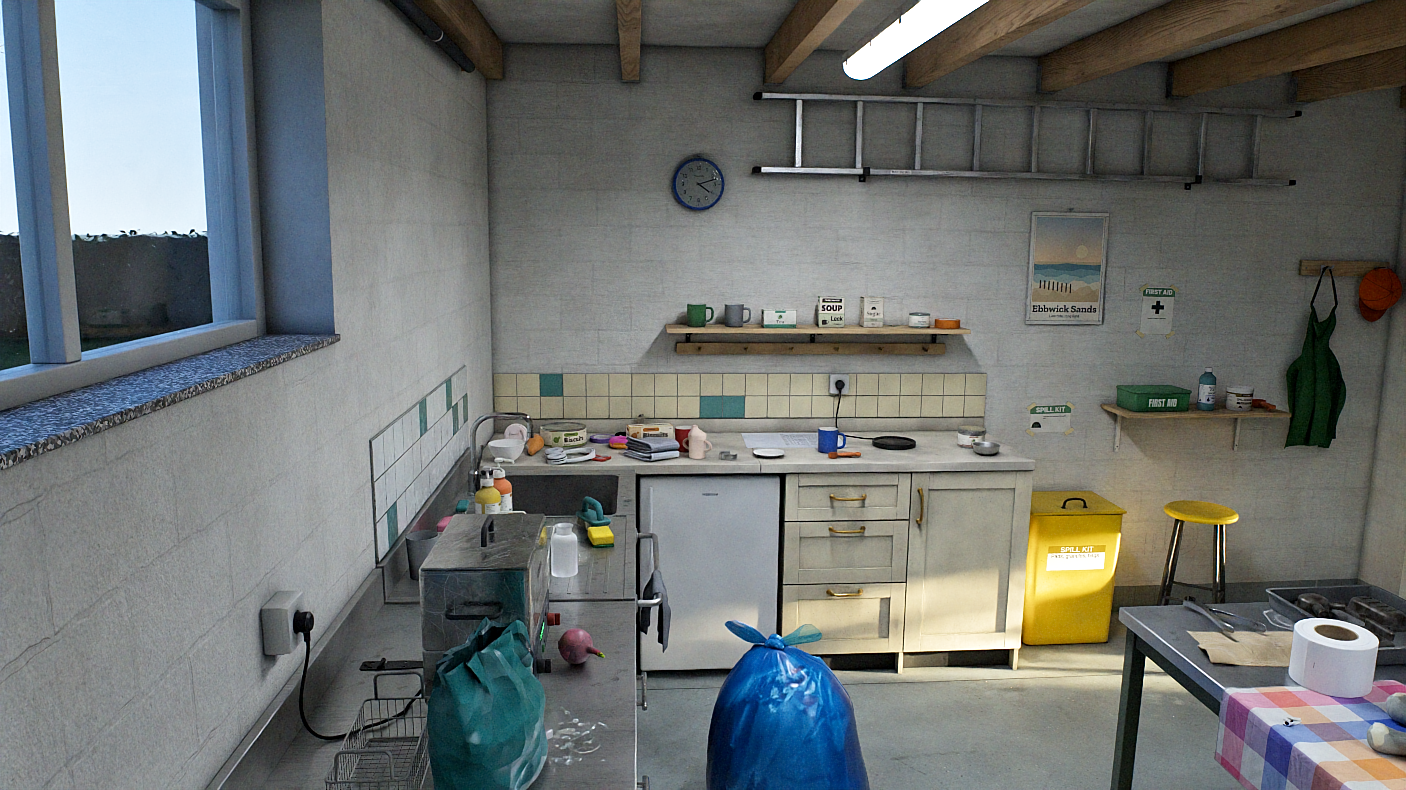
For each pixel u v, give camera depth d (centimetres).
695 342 427.0
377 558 230.9
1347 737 173.6
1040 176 419.3
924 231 427.1
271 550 164.2
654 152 412.9
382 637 211.2
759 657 288.2
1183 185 432.4
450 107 325.3
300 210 195.7
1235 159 432.2
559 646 198.6
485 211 402.9
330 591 196.2
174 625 128.4
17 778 93.7
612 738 170.3
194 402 135.2
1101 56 360.1
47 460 100.0
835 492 382.0
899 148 420.3
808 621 390.1
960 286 432.4
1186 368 446.8
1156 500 456.6
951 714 364.0
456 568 174.5
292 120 192.7
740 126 413.8
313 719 174.8
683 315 425.3
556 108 406.9
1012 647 398.0
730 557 384.3
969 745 341.5
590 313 422.2
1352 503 464.9
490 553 182.5
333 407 199.1
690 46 407.0
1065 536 416.5
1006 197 427.3
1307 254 442.2
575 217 415.0
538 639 188.2
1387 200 440.8
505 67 402.6
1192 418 451.1
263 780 153.0
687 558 383.0
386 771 158.3
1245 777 185.0
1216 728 352.1
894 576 388.9
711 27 368.3
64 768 101.9
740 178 417.4
